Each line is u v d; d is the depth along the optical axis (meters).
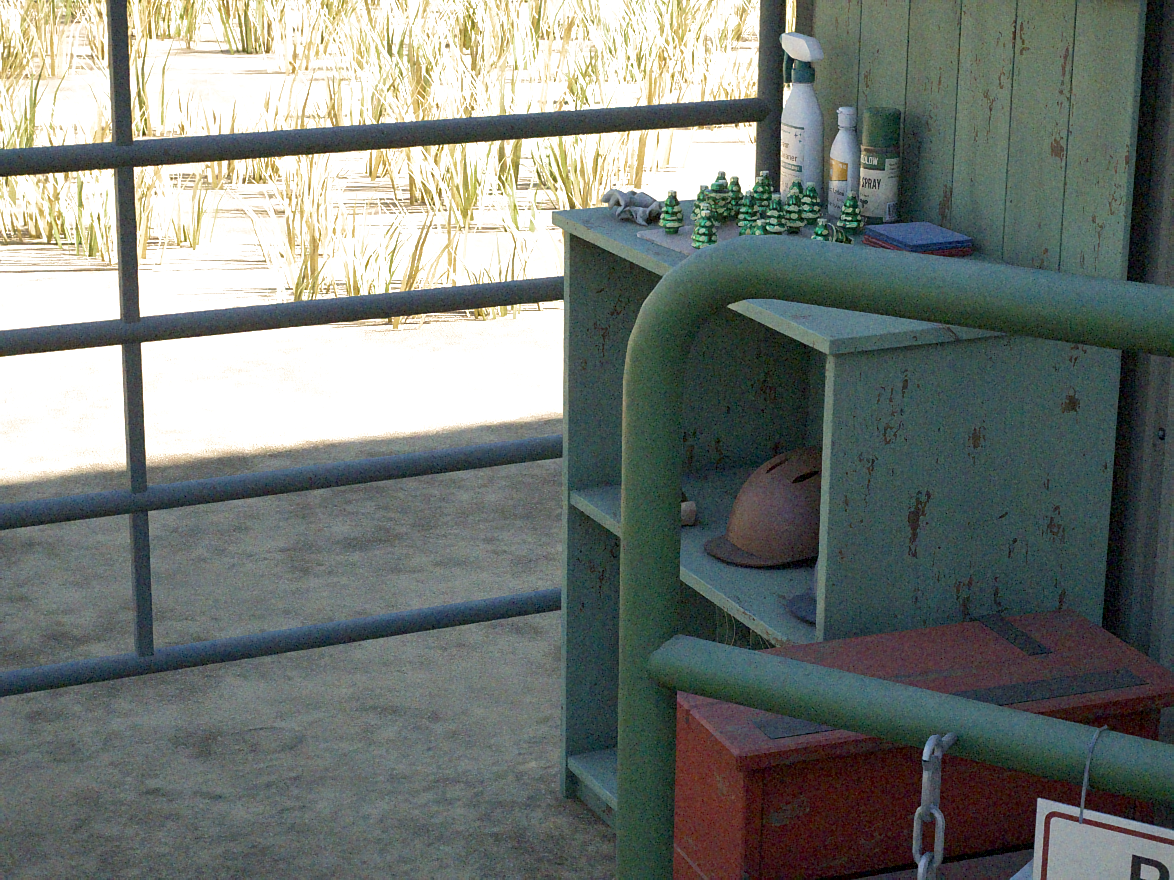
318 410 5.984
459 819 3.859
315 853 3.743
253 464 5.572
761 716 2.832
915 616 3.172
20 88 10.512
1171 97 3.116
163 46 11.725
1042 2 3.251
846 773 2.832
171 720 4.211
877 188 3.552
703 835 2.908
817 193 3.607
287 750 4.099
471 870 3.695
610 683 3.914
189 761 4.053
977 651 3.028
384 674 4.414
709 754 2.868
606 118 3.775
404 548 5.049
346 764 4.049
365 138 3.621
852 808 2.848
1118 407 3.294
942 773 2.880
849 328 3.044
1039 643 3.049
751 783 2.786
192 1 12.302
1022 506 3.197
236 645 3.751
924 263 1.586
